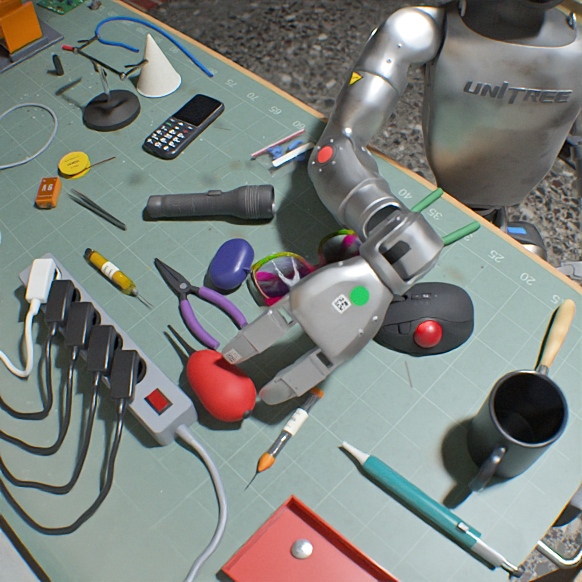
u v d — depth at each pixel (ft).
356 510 1.987
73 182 2.834
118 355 2.104
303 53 8.118
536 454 1.818
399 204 2.079
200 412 2.194
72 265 2.565
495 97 2.345
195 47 3.403
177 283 2.464
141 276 2.525
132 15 3.639
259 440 2.132
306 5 8.827
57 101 3.184
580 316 2.373
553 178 6.788
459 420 2.152
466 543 1.867
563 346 2.301
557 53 2.216
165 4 8.980
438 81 2.402
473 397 2.199
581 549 1.899
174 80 3.159
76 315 2.196
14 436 2.140
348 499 2.008
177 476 2.063
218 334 2.369
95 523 1.967
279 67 7.949
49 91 3.239
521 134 2.476
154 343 2.352
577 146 2.965
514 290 2.450
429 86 2.543
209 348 2.336
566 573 2.117
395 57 2.281
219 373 2.085
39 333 2.383
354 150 2.255
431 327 2.207
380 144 7.098
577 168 3.015
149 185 2.805
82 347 2.159
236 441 2.131
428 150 2.764
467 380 2.237
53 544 1.921
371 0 8.902
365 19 8.591
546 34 2.196
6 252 2.615
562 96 2.311
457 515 1.962
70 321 2.183
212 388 2.062
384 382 2.244
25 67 3.390
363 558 1.866
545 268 2.509
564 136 2.546
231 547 1.925
